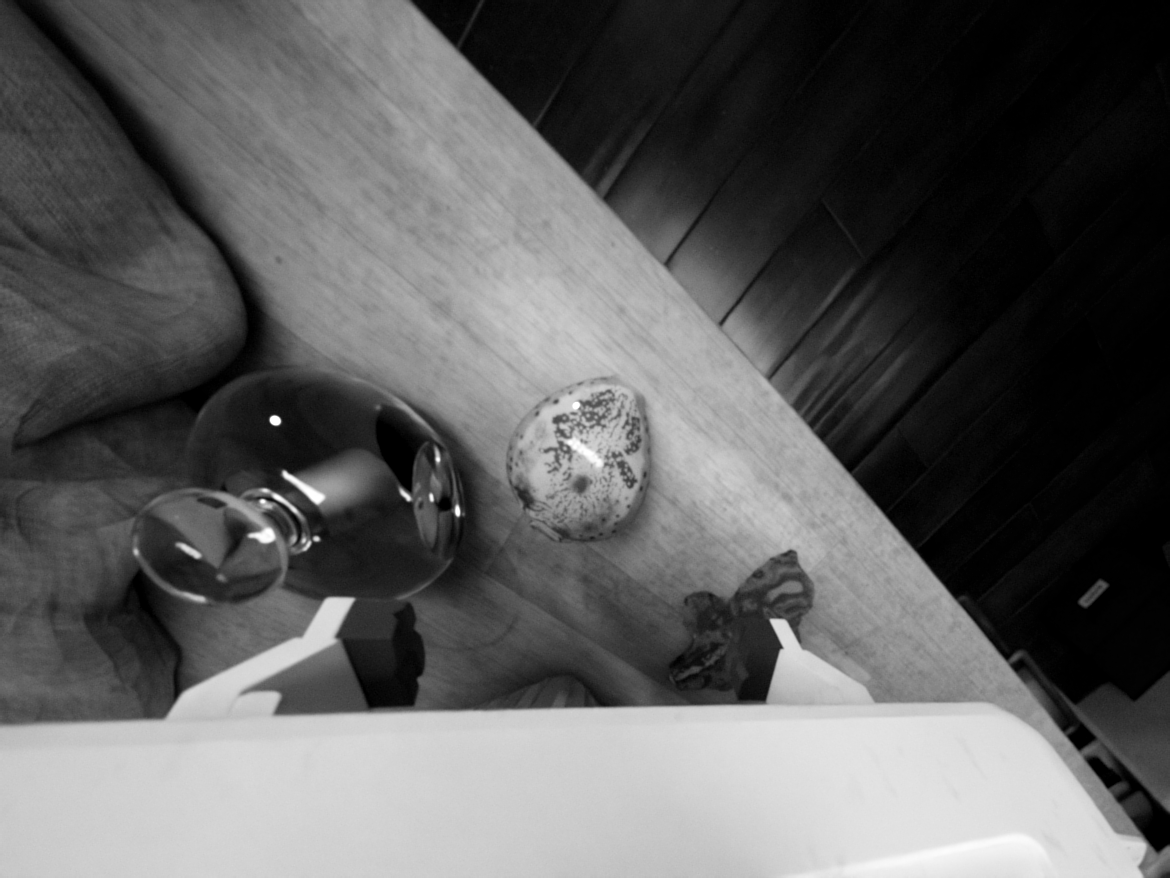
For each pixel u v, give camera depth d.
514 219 0.151
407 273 0.153
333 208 0.138
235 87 0.116
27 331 0.100
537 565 0.225
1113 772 1.176
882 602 0.273
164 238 0.119
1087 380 1.045
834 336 0.916
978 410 1.049
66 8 0.105
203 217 0.131
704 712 0.088
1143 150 0.795
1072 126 0.761
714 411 0.201
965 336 0.954
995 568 1.304
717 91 0.670
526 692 0.244
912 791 0.088
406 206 0.142
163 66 0.112
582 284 0.166
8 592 0.140
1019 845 0.090
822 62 0.668
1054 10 0.660
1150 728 1.473
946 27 0.660
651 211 0.750
